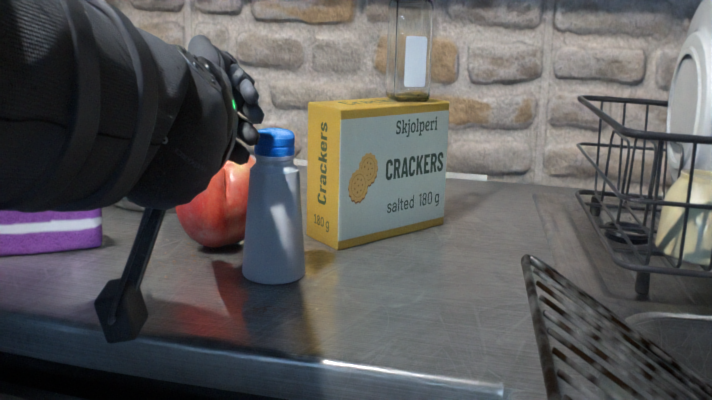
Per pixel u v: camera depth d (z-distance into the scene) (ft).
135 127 0.858
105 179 0.859
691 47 2.374
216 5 3.525
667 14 3.115
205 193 2.108
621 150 2.843
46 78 0.649
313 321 1.741
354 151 2.252
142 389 1.941
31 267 2.009
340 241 2.269
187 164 1.121
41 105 0.655
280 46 3.496
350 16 3.408
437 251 2.310
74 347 1.676
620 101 2.819
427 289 1.980
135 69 0.858
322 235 2.330
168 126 0.964
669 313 1.864
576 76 3.238
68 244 2.141
